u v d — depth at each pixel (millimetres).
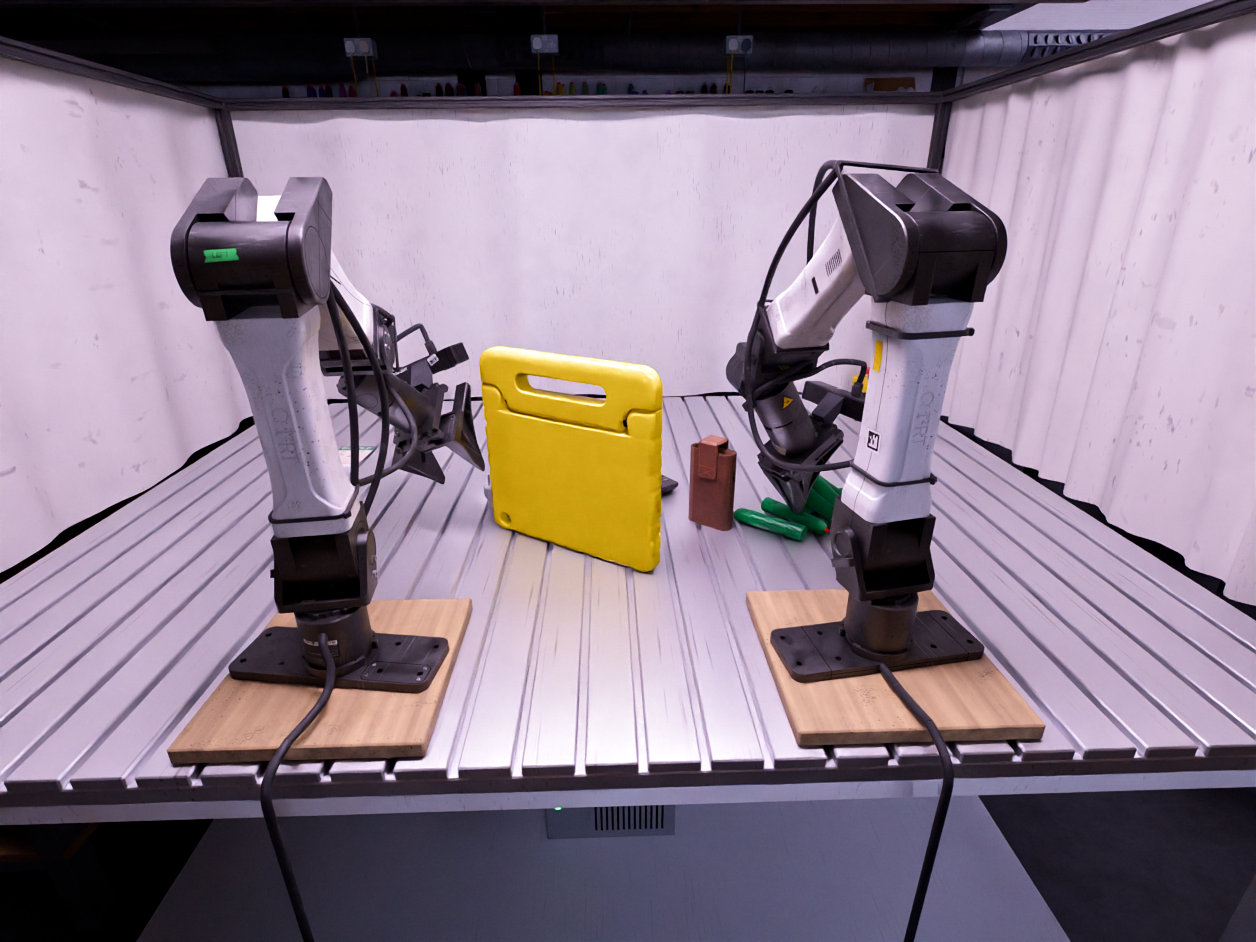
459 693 610
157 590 791
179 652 673
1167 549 2535
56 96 916
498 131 1338
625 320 1495
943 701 569
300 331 489
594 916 1031
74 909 1190
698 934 1004
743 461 1151
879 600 594
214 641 688
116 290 1016
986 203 1229
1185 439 816
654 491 756
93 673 642
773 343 708
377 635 651
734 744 548
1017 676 628
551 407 791
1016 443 1130
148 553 866
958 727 542
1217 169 755
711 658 652
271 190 1369
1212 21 733
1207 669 628
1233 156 738
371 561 606
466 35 4434
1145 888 1289
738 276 1472
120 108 1053
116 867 1356
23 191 869
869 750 540
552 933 1008
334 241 1412
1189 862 1339
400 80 4802
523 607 739
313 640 582
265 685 599
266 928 1020
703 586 775
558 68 4568
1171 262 811
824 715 555
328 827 1185
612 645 673
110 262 1005
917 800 1224
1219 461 762
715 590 788
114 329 1010
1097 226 934
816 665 601
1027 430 1099
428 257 1425
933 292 516
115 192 1028
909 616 592
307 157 1353
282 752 509
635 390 716
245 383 501
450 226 1402
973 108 1253
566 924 1020
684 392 1550
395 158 1352
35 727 576
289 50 4378
